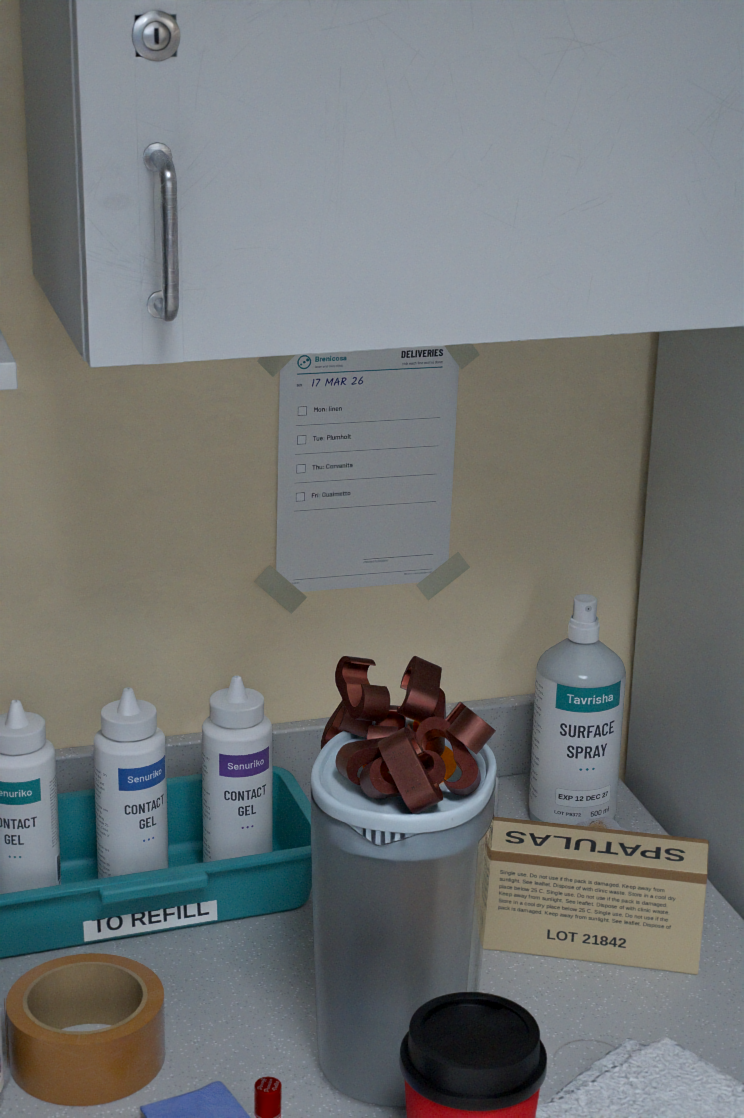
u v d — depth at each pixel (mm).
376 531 1578
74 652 1541
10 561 1498
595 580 1657
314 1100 1263
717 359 1471
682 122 1245
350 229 1207
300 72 1162
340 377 1520
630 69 1222
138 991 1304
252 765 1445
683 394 1533
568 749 1554
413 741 1190
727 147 1261
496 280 1248
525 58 1200
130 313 1186
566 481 1614
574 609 1543
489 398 1566
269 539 1555
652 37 1219
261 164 1176
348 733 1264
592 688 1533
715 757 1537
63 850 1517
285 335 1220
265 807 1468
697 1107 1242
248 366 1497
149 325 1192
